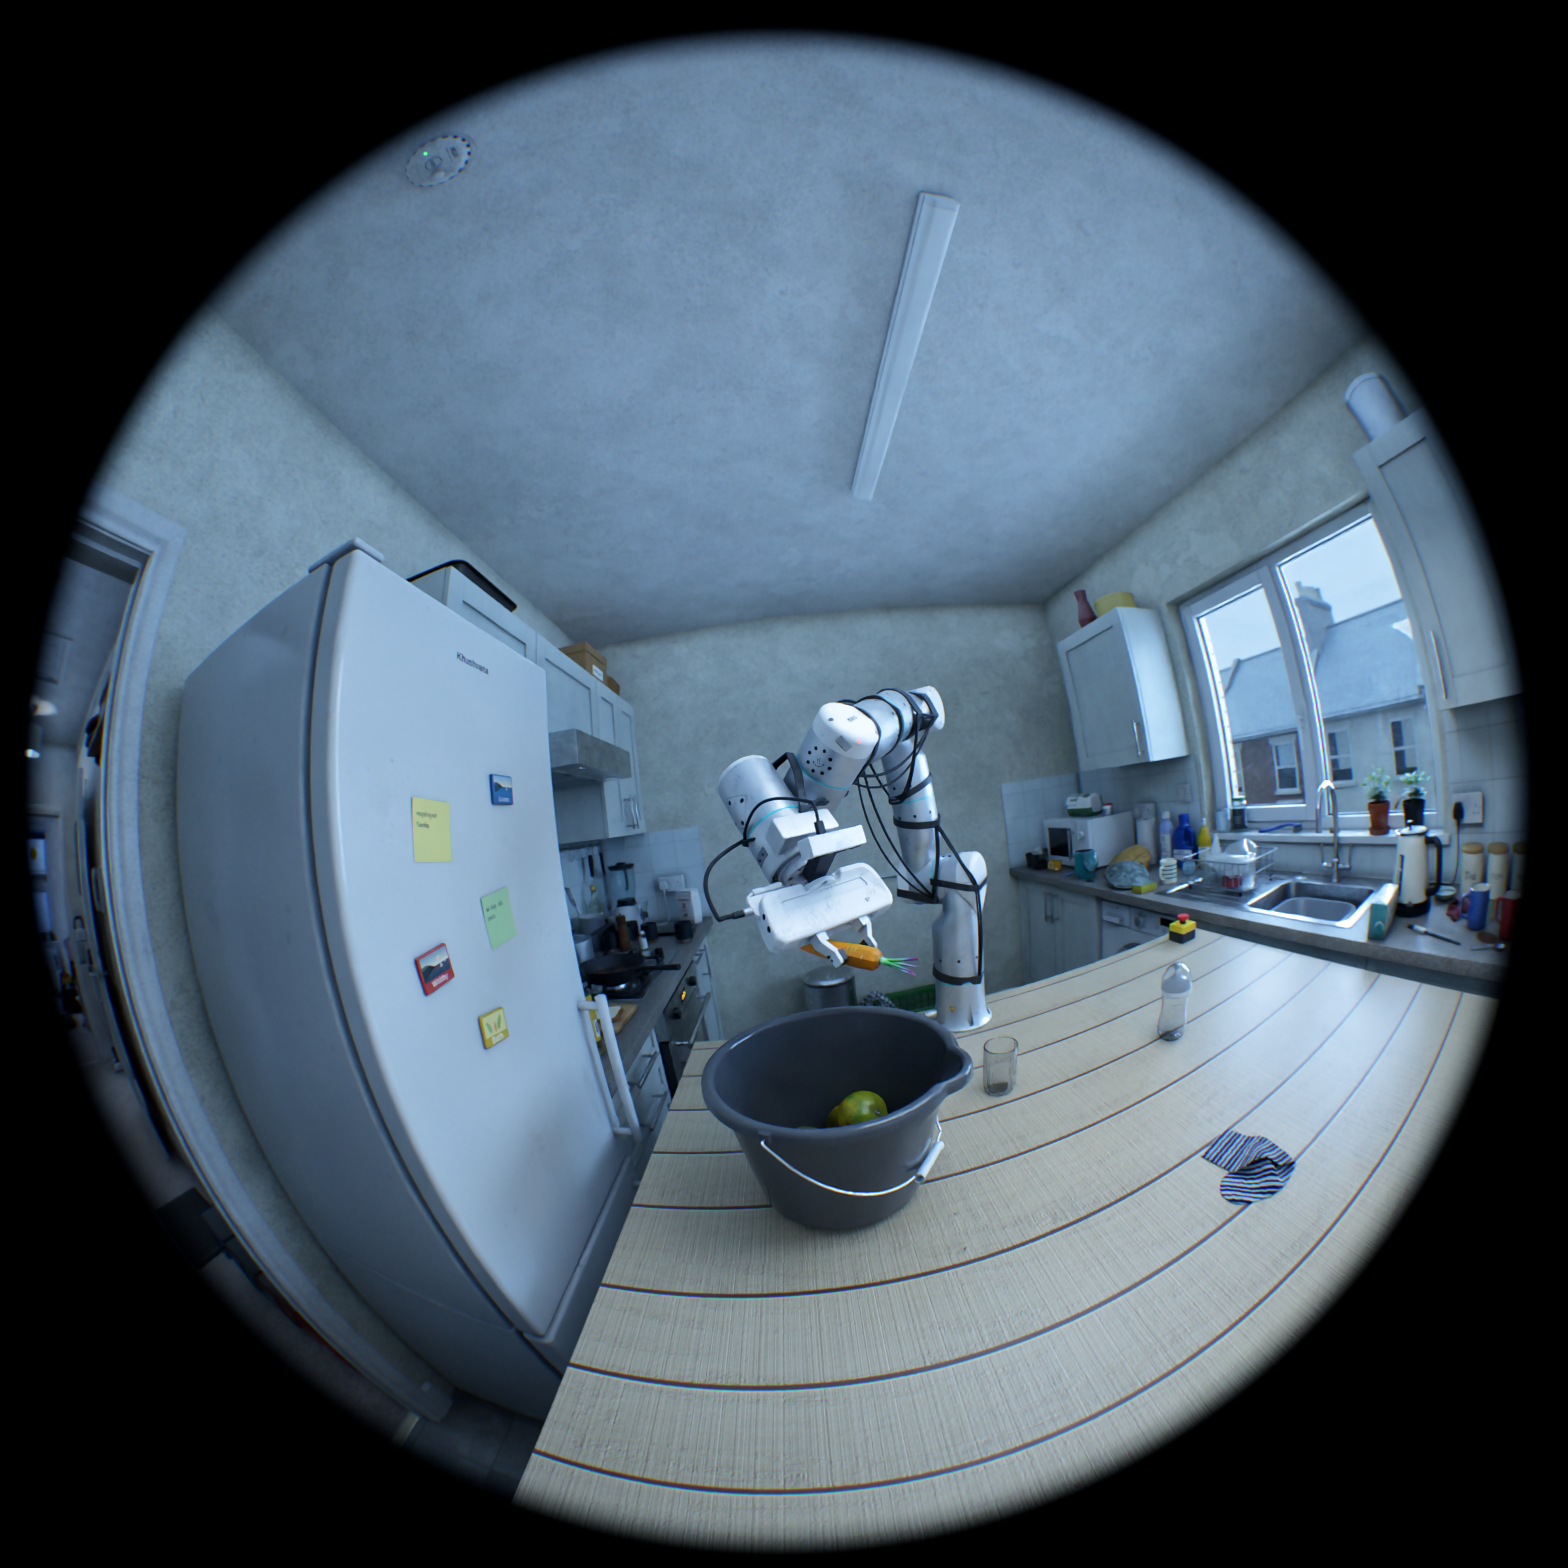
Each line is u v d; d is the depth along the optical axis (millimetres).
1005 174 243
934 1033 594
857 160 284
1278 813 1181
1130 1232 279
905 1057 646
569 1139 610
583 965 1522
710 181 335
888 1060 670
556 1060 660
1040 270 499
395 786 417
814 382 993
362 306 308
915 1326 261
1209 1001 696
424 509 1102
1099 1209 343
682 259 538
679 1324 290
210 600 367
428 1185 294
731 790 714
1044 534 1860
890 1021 680
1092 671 2009
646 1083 1173
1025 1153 516
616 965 1606
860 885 658
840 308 724
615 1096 962
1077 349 735
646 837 2665
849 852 2676
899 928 2656
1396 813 558
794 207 420
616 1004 1306
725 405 1056
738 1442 118
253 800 313
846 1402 168
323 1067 299
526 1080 555
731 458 1306
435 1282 280
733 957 2643
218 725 317
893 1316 284
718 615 2599
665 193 349
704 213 419
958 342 811
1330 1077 264
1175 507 1365
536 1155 503
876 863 2674
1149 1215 288
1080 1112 562
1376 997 303
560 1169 547
